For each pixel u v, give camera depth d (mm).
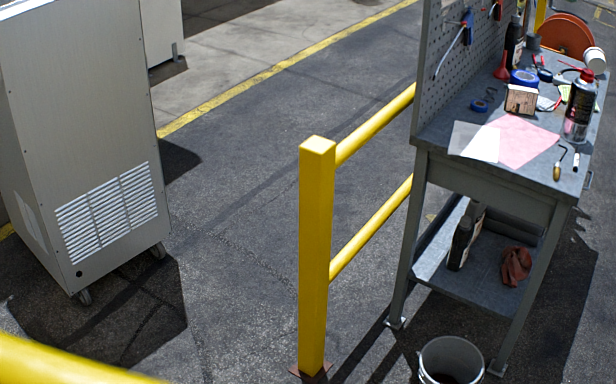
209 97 3666
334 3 5511
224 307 2152
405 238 1810
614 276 2239
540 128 1616
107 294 2194
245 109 3520
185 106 3562
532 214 1490
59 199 1796
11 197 2045
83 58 1642
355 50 4387
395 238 2496
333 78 3919
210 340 2013
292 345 1999
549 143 1548
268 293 2217
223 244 2459
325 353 1967
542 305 2126
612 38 5299
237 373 1891
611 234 2489
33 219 1859
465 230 1781
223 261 2369
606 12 6333
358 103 3595
